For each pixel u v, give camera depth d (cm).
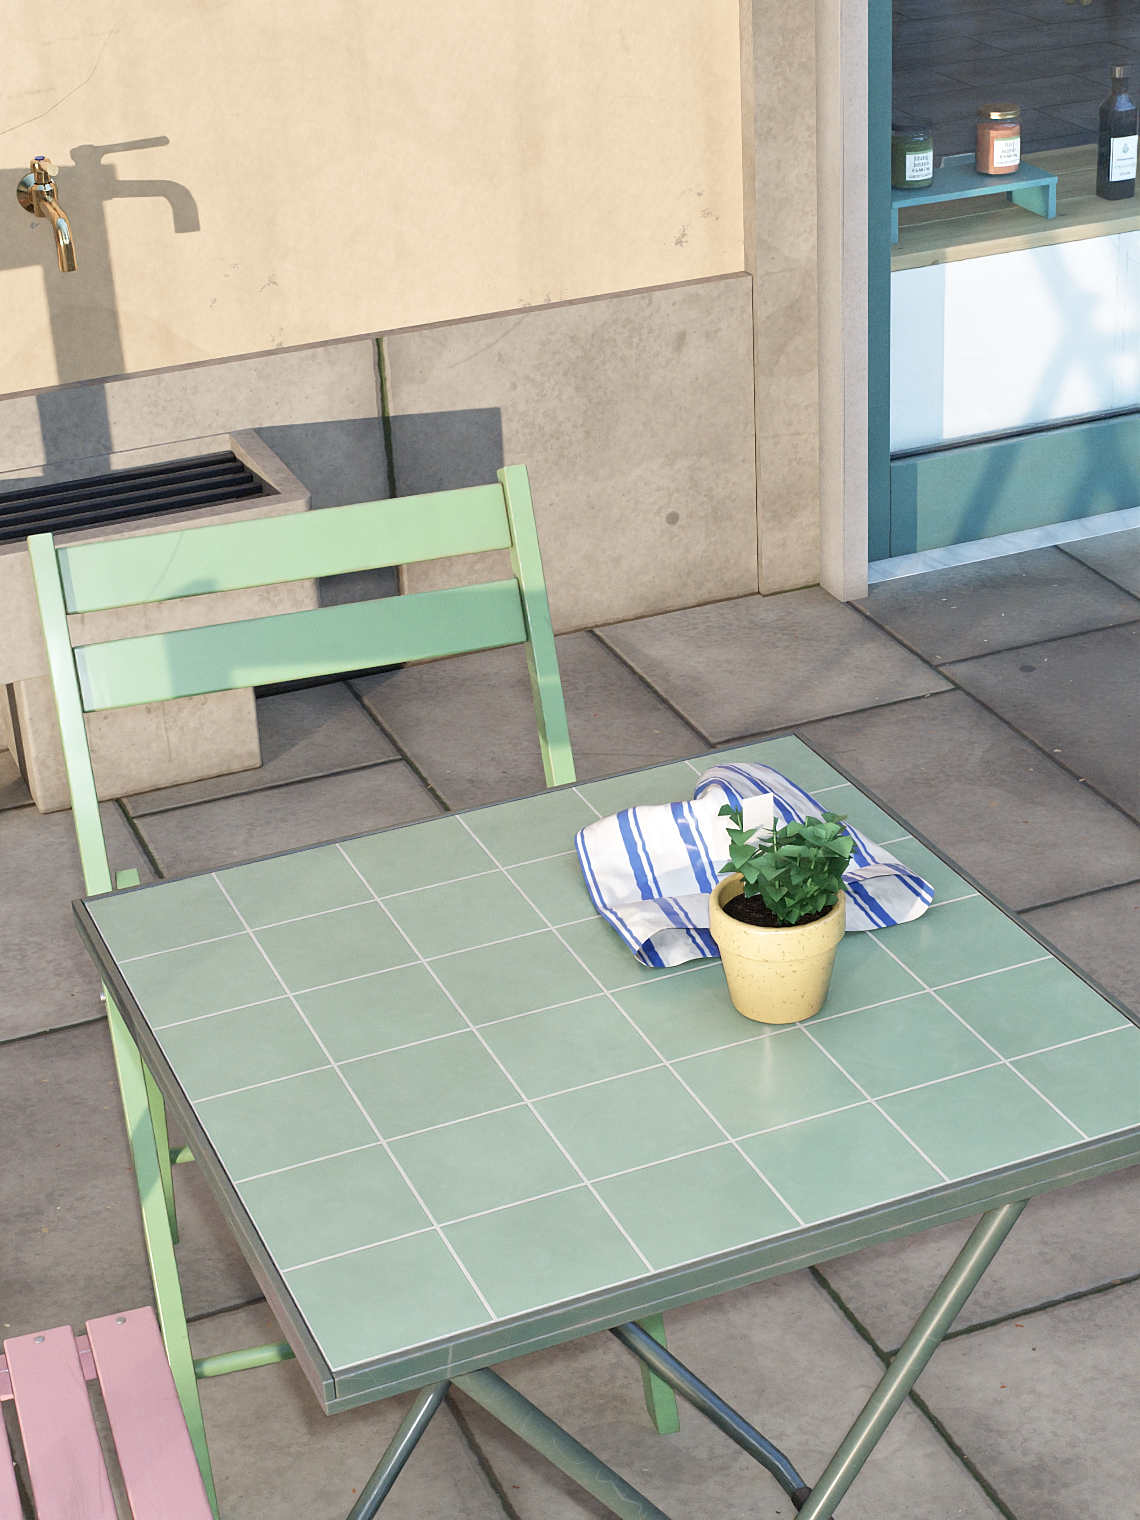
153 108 355.4
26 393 363.1
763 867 167.2
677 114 384.3
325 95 363.5
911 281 418.0
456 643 240.5
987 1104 165.3
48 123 351.0
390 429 384.1
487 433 390.3
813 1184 158.7
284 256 370.7
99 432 367.8
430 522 239.8
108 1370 185.7
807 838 168.8
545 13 370.6
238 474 365.8
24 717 356.6
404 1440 216.3
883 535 427.6
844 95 379.6
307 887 194.4
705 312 395.7
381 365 379.6
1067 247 426.3
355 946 186.4
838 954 182.3
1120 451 438.5
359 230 373.3
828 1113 165.3
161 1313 234.4
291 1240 156.2
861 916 186.5
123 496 360.3
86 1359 189.9
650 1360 227.1
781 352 401.6
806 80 384.9
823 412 406.7
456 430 388.2
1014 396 434.2
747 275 396.3
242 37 356.0
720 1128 164.4
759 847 174.5
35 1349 188.2
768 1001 173.5
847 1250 156.1
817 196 392.9
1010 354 430.5
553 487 398.0
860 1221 155.5
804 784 205.2
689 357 397.8
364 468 385.1
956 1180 158.4
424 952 185.2
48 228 356.6
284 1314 150.6
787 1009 173.8
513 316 384.2
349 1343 147.5
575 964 182.8
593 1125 165.3
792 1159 161.1
